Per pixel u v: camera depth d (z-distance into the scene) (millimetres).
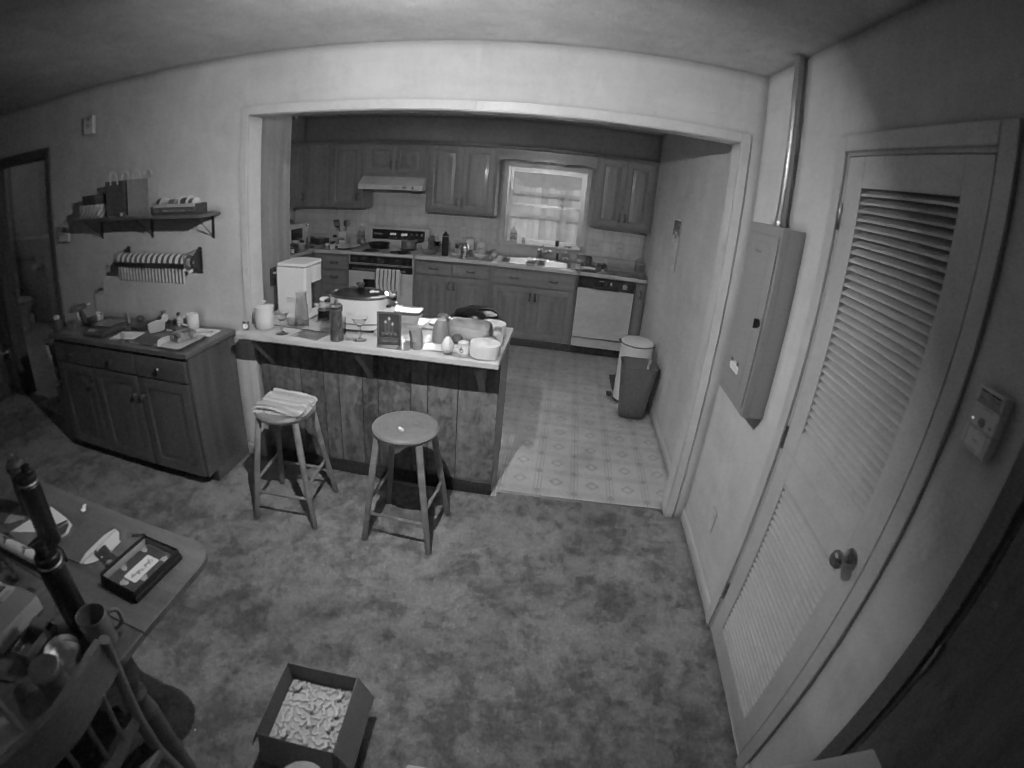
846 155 1307
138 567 1094
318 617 1928
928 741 635
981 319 740
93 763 756
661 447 3597
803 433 1535
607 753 1457
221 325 2746
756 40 1503
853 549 1115
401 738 1459
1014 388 648
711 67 1970
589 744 1493
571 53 2033
